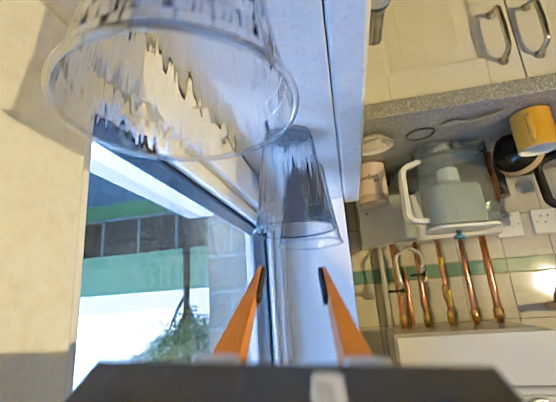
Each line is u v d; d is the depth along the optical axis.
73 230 0.164
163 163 0.304
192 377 0.074
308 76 0.319
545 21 0.740
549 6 0.800
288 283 0.703
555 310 1.135
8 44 0.142
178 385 0.072
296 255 0.714
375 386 0.071
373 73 0.844
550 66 0.759
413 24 0.855
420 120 0.827
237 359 0.097
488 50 0.797
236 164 0.447
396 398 0.067
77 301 0.177
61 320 0.151
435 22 0.844
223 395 0.069
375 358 0.095
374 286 1.272
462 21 0.834
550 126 0.775
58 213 0.156
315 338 0.667
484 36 0.807
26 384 0.132
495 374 0.074
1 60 0.138
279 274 0.658
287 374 0.075
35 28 0.157
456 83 0.795
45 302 0.144
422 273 1.099
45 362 0.141
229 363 0.079
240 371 0.076
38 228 0.145
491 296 1.119
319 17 0.252
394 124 0.838
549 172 1.239
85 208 0.190
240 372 0.076
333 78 0.326
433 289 1.227
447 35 0.829
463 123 0.857
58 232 0.155
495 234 1.164
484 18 0.818
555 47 0.766
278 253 0.669
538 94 0.748
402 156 1.040
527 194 1.236
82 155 0.176
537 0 0.757
